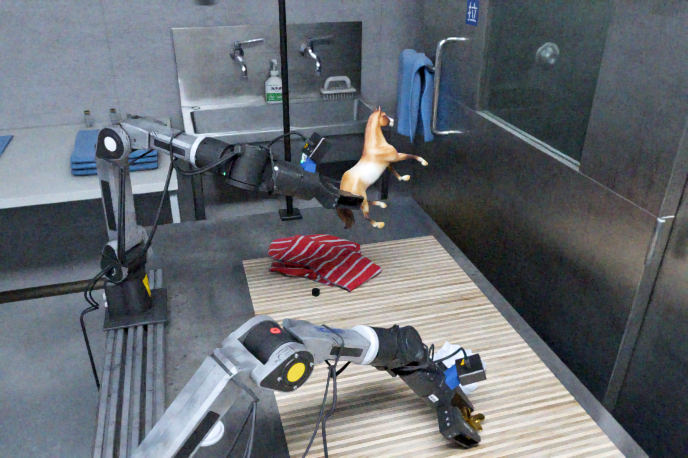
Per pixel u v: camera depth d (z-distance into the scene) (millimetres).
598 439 987
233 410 1041
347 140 2299
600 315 1280
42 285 2656
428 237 1625
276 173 971
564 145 2133
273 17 2422
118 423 999
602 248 1246
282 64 1519
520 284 1582
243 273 1450
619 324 1225
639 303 1183
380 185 2417
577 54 1972
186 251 1545
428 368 911
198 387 671
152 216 2663
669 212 1086
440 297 1363
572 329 1384
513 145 1527
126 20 2263
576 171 1297
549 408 1050
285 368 687
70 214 2546
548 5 1857
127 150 1012
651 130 1075
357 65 2561
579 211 1304
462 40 1715
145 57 2345
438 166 1988
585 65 2002
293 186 992
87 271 2691
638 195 1127
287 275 1424
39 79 2266
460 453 959
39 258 2594
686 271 1089
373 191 2953
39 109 2315
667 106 1032
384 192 2428
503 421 1022
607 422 1022
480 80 1655
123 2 2231
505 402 1063
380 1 2524
